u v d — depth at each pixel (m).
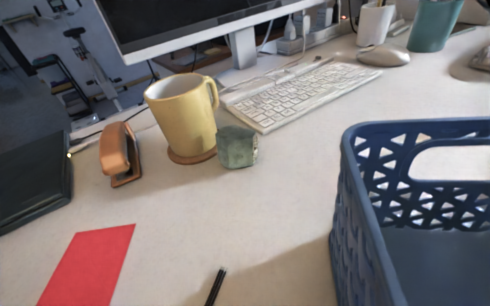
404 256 0.169
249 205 0.238
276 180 0.259
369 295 0.089
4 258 0.239
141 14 0.338
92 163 0.351
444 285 0.151
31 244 0.248
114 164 0.273
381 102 0.346
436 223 0.176
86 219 0.262
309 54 0.566
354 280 0.109
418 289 0.152
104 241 0.233
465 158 0.238
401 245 0.175
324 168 0.261
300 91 0.394
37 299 0.199
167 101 0.246
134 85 3.254
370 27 0.504
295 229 0.209
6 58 6.187
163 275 0.196
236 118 0.381
